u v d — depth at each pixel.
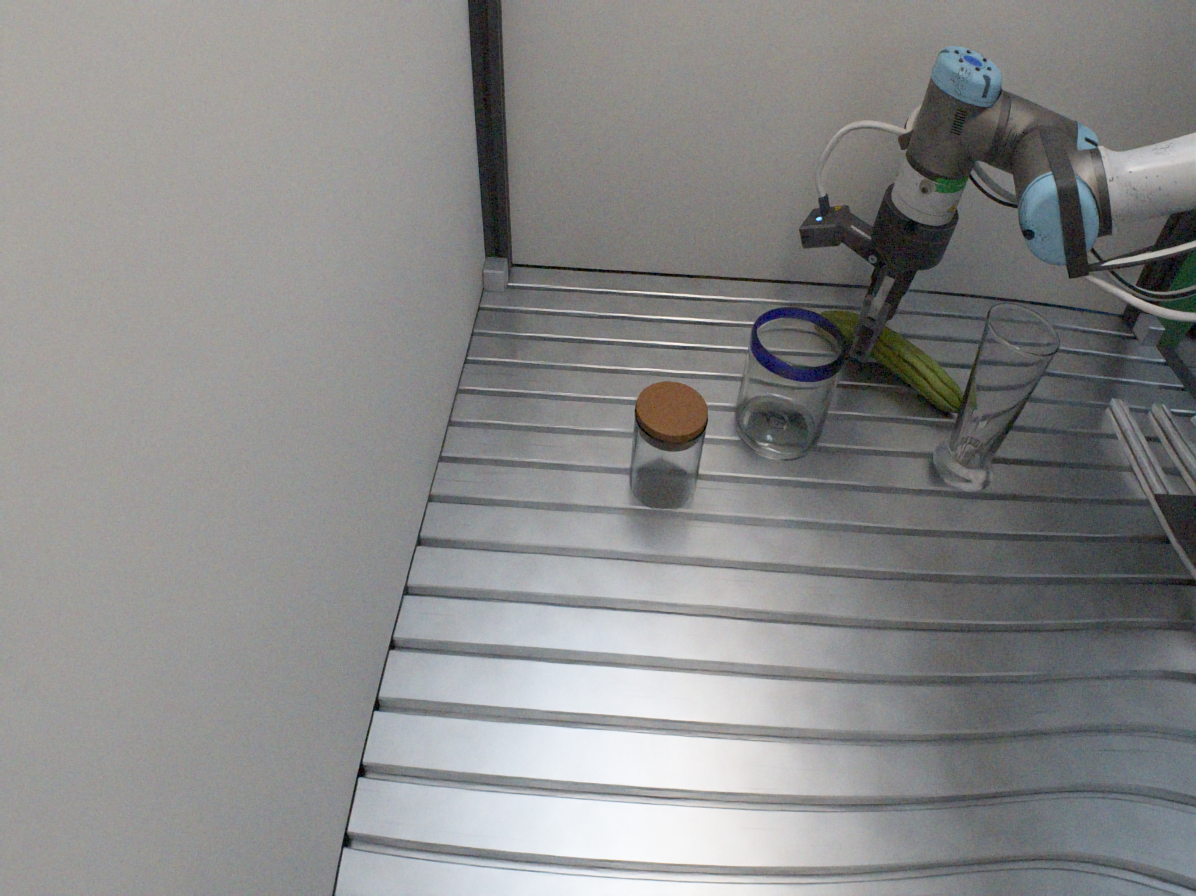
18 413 0.171
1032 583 0.622
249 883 0.312
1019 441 0.730
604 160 0.828
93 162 0.194
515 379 0.769
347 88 0.405
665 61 0.757
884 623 0.588
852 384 0.784
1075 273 0.505
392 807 0.473
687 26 0.733
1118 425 0.741
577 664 0.549
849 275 0.904
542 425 0.724
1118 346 0.855
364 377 0.465
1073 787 0.486
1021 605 0.594
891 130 0.662
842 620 0.589
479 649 0.561
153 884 0.234
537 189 0.855
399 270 0.529
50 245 0.179
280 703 0.358
